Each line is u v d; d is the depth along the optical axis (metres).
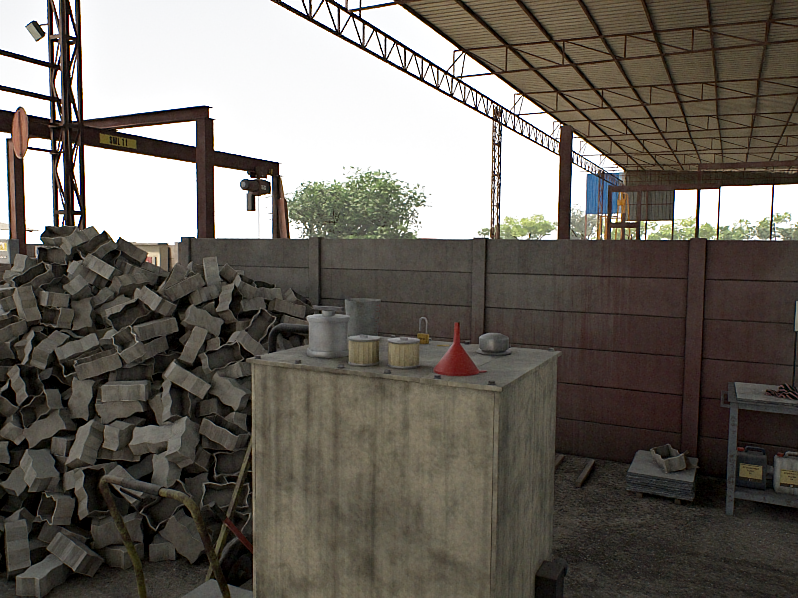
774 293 4.940
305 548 1.759
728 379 5.117
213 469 4.316
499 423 1.490
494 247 5.928
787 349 4.920
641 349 5.402
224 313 4.796
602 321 5.532
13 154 9.883
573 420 5.696
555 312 5.711
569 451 5.726
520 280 5.836
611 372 5.521
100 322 5.019
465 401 1.519
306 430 1.734
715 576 3.625
